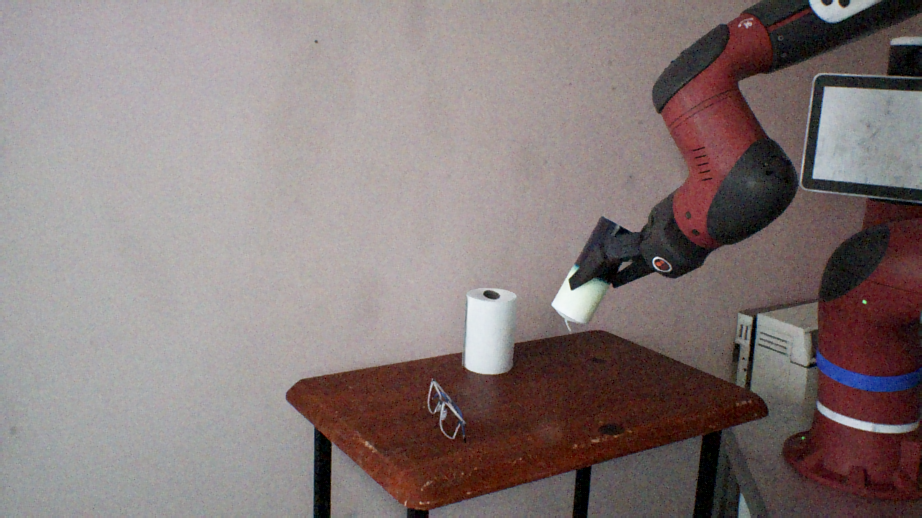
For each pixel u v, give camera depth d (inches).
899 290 42.98
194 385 45.24
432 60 48.16
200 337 44.86
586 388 46.94
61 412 42.18
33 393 41.35
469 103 49.91
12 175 38.95
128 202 41.68
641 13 54.75
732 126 35.79
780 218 65.40
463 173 50.69
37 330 40.85
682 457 65.53
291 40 43.98
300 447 49.12
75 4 38.78
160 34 40.82
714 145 35.93
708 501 48.36
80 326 41.78
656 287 60.44
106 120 40.43
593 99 54.28
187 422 45.47
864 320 45.57
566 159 54.22
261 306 46.17
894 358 46.72
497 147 51.49
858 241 44.62
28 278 40.18
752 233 37.15
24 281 40.12
